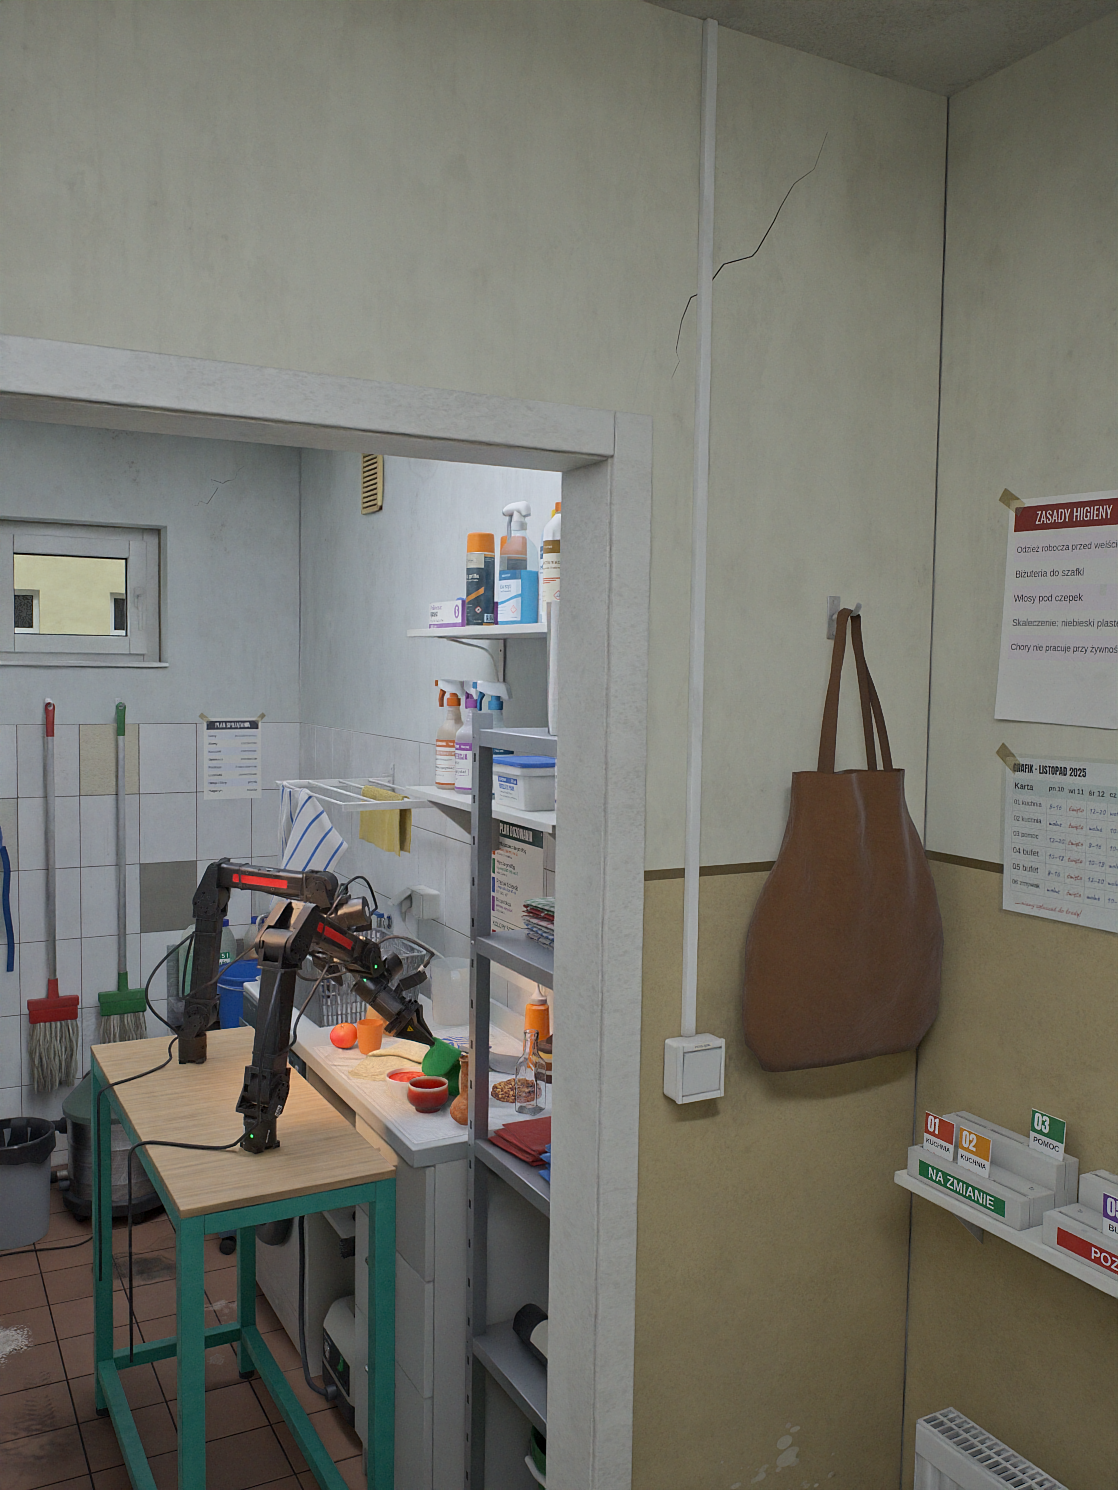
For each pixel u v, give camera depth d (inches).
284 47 52.28
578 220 59.32
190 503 174.11
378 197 54.62
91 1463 107.57
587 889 63.36
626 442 60.83
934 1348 72.31
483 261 57.15
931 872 72.00
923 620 71.32
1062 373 63.36
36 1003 165.68
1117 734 60.87
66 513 166.55
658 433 62.16
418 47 55.04
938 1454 66.67
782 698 66.88
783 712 66.97
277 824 182.71
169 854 175.65
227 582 177.22
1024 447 65.58
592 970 63.04
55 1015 166.80
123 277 49.87
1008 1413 67.49
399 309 55.40
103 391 49.38
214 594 176.46
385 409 54.94
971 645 69.05
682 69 61.50
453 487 132.37
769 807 66.92
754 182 63.94
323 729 173.10
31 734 166.10
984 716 68.31
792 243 65.32
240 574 178.02
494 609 115.09
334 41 53.27
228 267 51.78
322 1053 111.98
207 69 50.87
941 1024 71.48
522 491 117.99
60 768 168.09
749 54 63.31
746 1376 68.68
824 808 65.05
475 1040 89.85
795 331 65.76
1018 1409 66.87
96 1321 113.36
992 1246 68.35
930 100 69.17
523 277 58.15
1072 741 63.22
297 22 52.47
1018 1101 66.62
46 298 48.58
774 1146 68.58
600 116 59.52
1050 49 63.61
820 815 65.08
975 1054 69.25
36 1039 165.34
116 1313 132.47
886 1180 72.73
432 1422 92.56
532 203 58.13
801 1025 64.81
